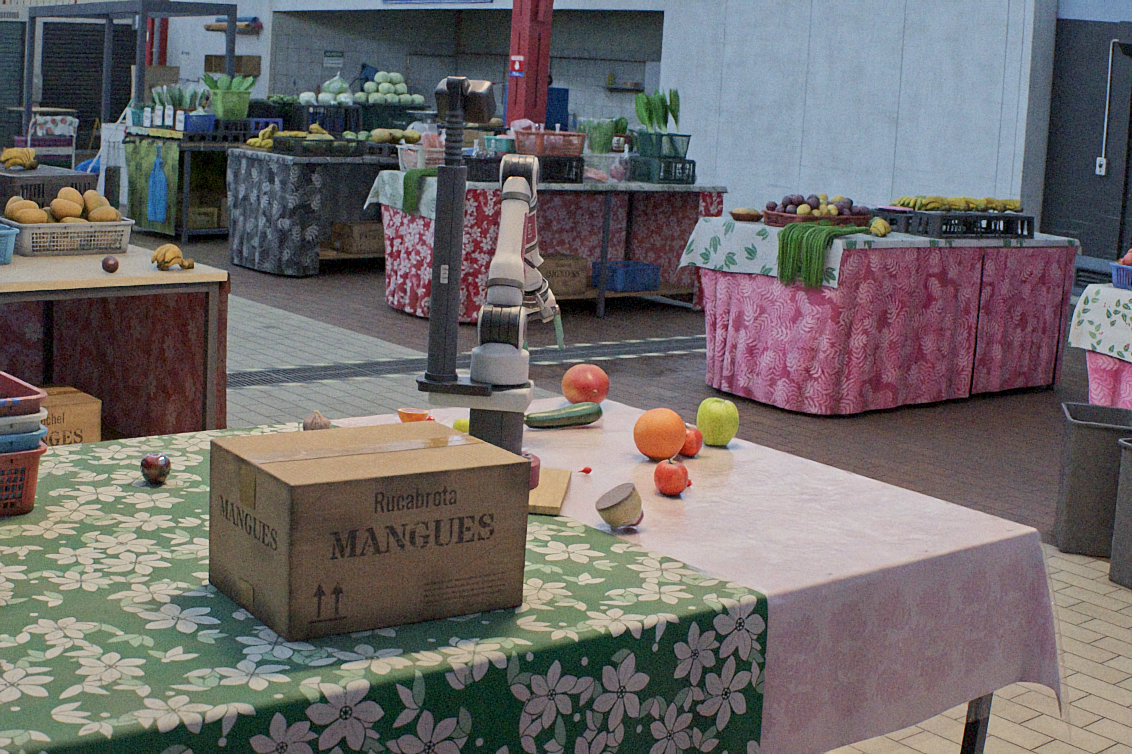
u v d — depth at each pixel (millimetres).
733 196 15790
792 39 14965
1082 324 6329
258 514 2151
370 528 2134
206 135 13209
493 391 2839
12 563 2336
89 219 5408
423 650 2110
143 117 13778
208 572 2315
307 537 2084
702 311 11097
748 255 7928
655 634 2282
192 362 5383
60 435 4971
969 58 13345
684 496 2986
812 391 7700
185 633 2108
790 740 2535
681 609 2337
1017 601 2889
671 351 9382
